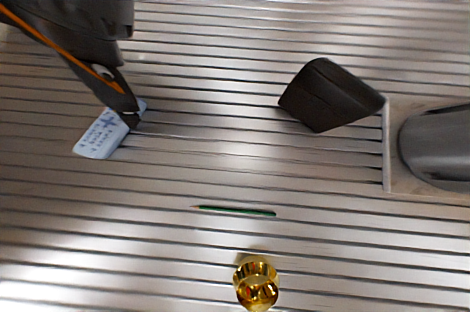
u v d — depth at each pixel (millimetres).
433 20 238
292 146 207
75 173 196
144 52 234
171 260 179
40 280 174
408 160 179
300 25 235
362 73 219
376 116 220
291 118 208
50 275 175
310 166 195
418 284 175
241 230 182
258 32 233
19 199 191
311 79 126
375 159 197
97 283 173
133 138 204
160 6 244
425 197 188
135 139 204
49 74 222
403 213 184
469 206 194
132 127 191
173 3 246
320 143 201
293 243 179
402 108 199
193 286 172
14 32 241
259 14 239
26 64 229
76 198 190
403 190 180
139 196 190
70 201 191
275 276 154
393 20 235
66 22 78
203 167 208
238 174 194
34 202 190
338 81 112
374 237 180
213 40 231
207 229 187
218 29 235
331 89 120
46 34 81
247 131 217
